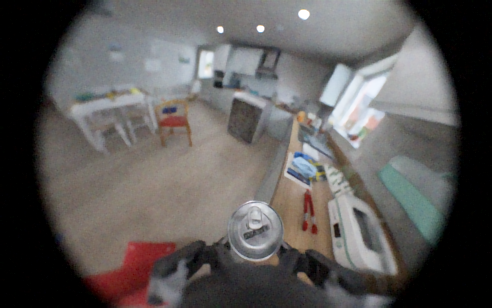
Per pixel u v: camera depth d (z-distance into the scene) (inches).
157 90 103.38
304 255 2.36
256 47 85.03
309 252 2.28
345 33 23.07
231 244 3.32
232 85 108.72
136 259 13.14
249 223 4.08
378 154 15.06
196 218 31.13
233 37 71.22
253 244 3.38
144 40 57.07
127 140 41.12
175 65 105.11
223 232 30.08
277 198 12.57
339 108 49.73
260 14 33.24
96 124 25.59
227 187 46.86
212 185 45.21
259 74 99.54
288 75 86.63
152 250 17.08
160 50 77.26
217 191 43.52
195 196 38.07
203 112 110.92
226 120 109.14
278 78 92.97
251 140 77.17
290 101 98.40
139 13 27.57
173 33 67.47
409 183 3.61
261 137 99.53
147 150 46.22
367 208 9.74
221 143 73.74
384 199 9.87
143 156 42.23
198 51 119.37
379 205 10.26
